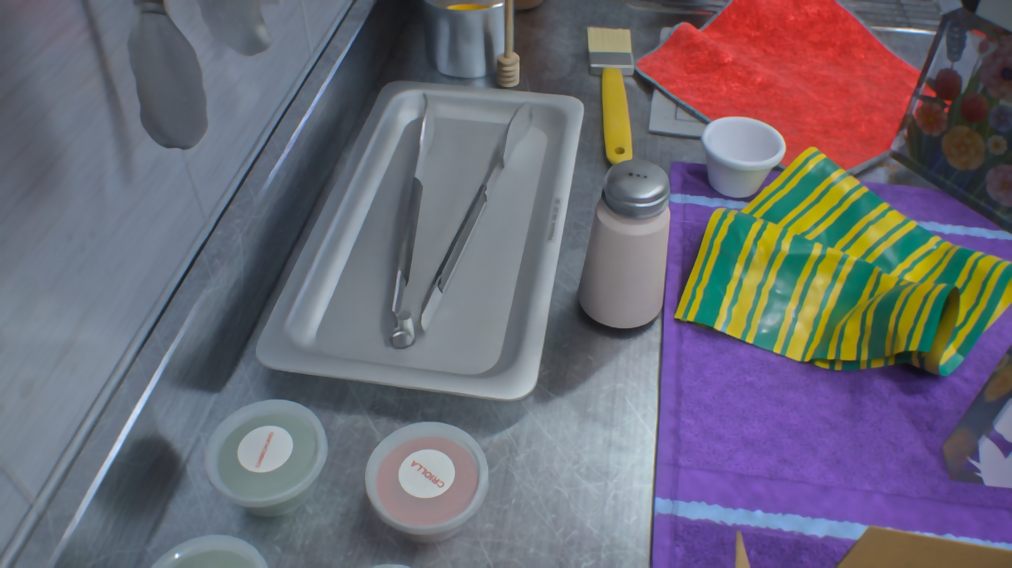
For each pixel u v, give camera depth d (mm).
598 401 509
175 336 452
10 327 348
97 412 421
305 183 612
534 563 435
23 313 356
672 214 624
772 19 795
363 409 504
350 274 581
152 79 382
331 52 662
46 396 378
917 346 450
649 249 502
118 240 422
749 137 646
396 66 779
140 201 438
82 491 384
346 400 508
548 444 487
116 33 397
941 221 621
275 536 444
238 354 533
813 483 463
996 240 607
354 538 444
